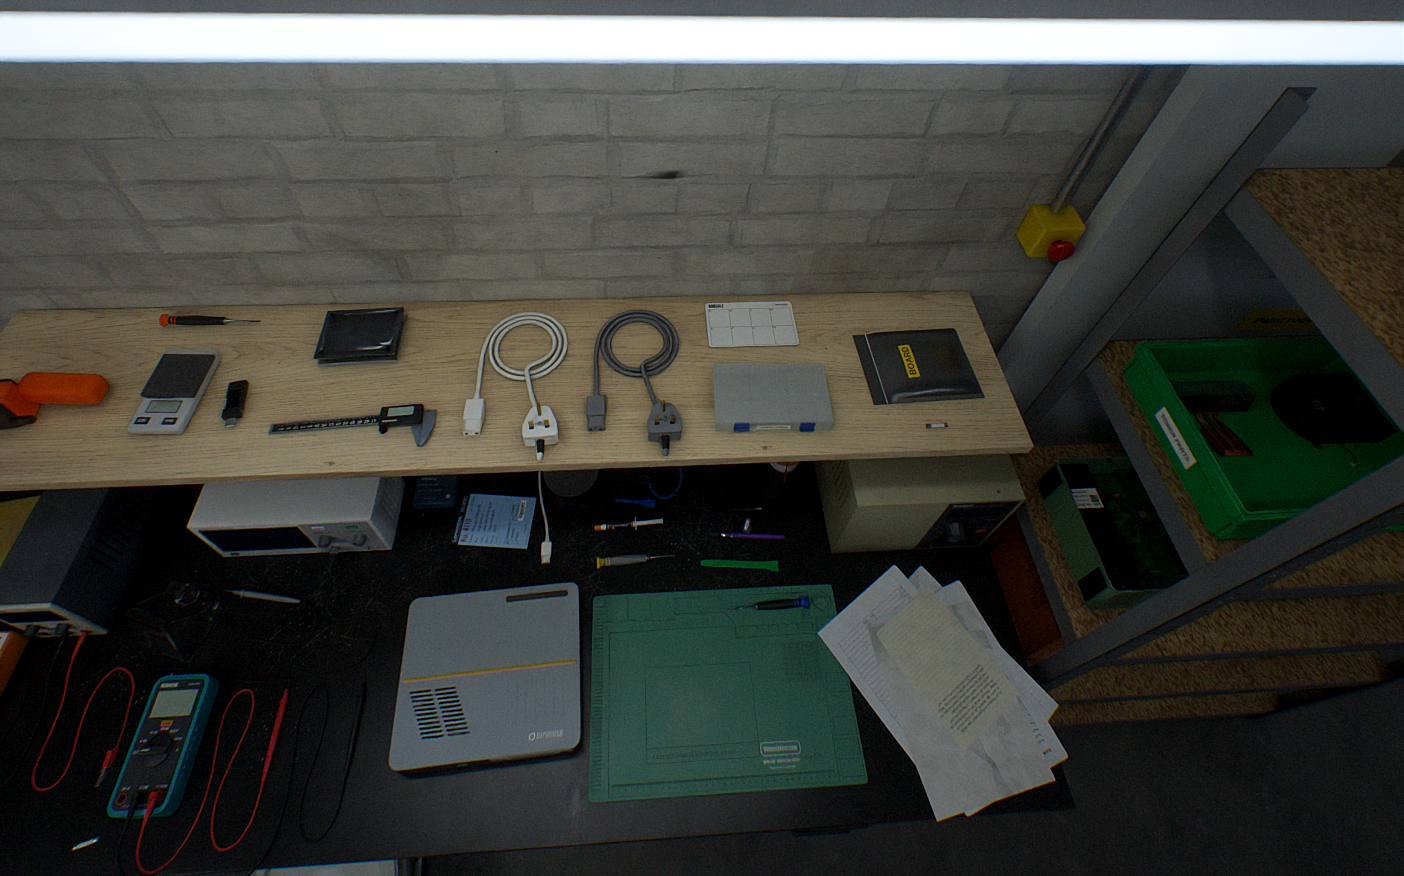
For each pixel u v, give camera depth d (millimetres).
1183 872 1647
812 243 1141
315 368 1095
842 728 1182
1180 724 1846
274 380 1078
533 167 989
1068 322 1232
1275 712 1793
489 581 1320
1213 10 304
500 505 1416
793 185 1042
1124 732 1829
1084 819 1705
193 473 975
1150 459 1028
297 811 1086
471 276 1153
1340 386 1079
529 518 1401
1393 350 705
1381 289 759
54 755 1120
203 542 1346
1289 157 964
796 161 1008
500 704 1143
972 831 1681
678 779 1129
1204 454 950
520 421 1048
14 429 1008
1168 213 1035
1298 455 1035
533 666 1181
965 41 312
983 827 1687
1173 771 1777
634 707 1193
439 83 877
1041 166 1044
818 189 1051
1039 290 1272
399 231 1066
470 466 999
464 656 1187
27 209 991
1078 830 1691
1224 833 1698
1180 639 1214
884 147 997
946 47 314
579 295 1205
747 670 1236
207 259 1089
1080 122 985
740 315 1195
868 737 1180
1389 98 896
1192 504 983
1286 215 833
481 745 1106
